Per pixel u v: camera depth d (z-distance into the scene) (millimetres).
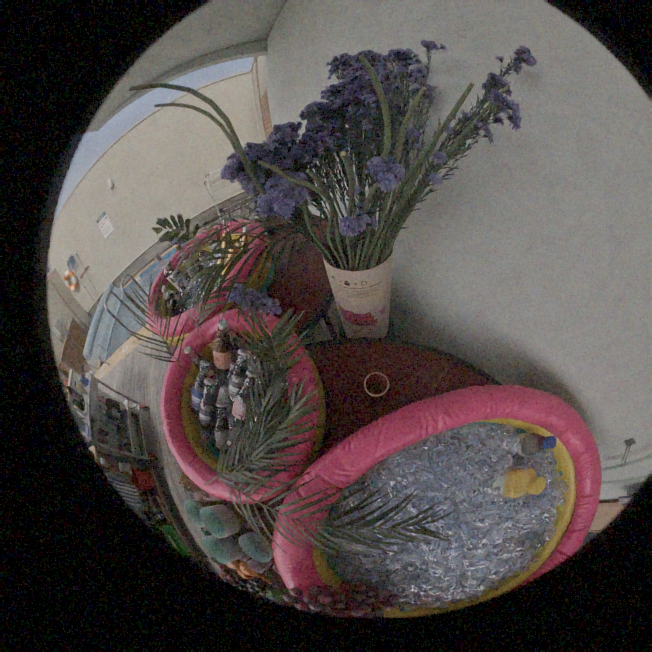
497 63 157
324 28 313
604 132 88
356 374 580
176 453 178
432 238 630
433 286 749
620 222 142
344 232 304
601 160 126
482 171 364
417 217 641
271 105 1405
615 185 123
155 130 1031
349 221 303
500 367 593
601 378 234
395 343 654
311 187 224
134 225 1689
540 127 195
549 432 279
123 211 1308
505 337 527
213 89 1361
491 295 519
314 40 403
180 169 1982
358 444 277
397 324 1246
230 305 589
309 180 491
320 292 813
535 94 154
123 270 1793
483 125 174
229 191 3052
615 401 179
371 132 448
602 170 134
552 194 253
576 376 312
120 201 1141
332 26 289
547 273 337
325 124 434
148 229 2030
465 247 529
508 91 160
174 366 351
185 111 1282
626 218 126
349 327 752
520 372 511
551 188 249
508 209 360
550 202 265
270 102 1390
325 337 1463
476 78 218
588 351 273
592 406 255
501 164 315
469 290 591
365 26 241
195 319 426
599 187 156
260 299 421
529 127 213
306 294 806
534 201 296
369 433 293
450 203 496
